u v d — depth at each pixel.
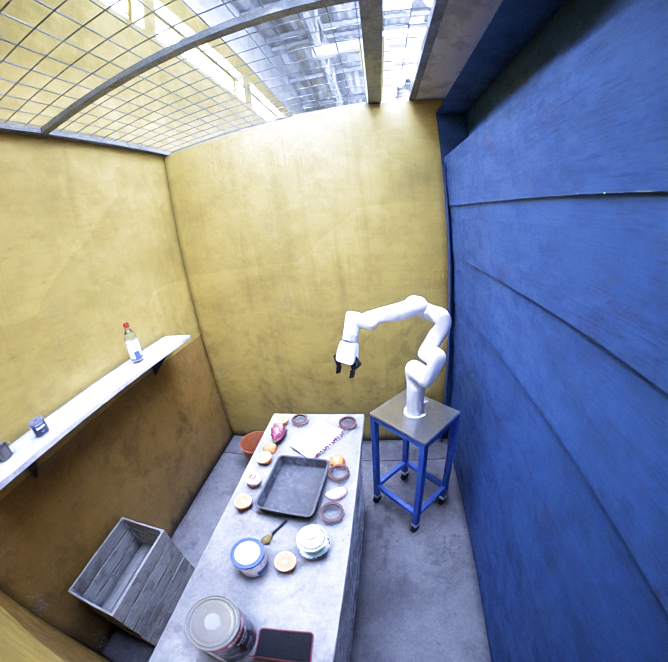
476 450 1.482
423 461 1.337
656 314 0.319
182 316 2.148
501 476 1.068
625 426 0.394
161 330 1.904
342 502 1.022
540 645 0.507
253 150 1.765
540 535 0.677
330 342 2.202
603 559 0.385
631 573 0.303
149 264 1.793
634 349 0.373
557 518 0.595
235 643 0.483
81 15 0.923
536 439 0.782
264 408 2.562
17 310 0.914
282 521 0.965
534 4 0.463
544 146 0.560
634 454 0.360
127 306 1.598
